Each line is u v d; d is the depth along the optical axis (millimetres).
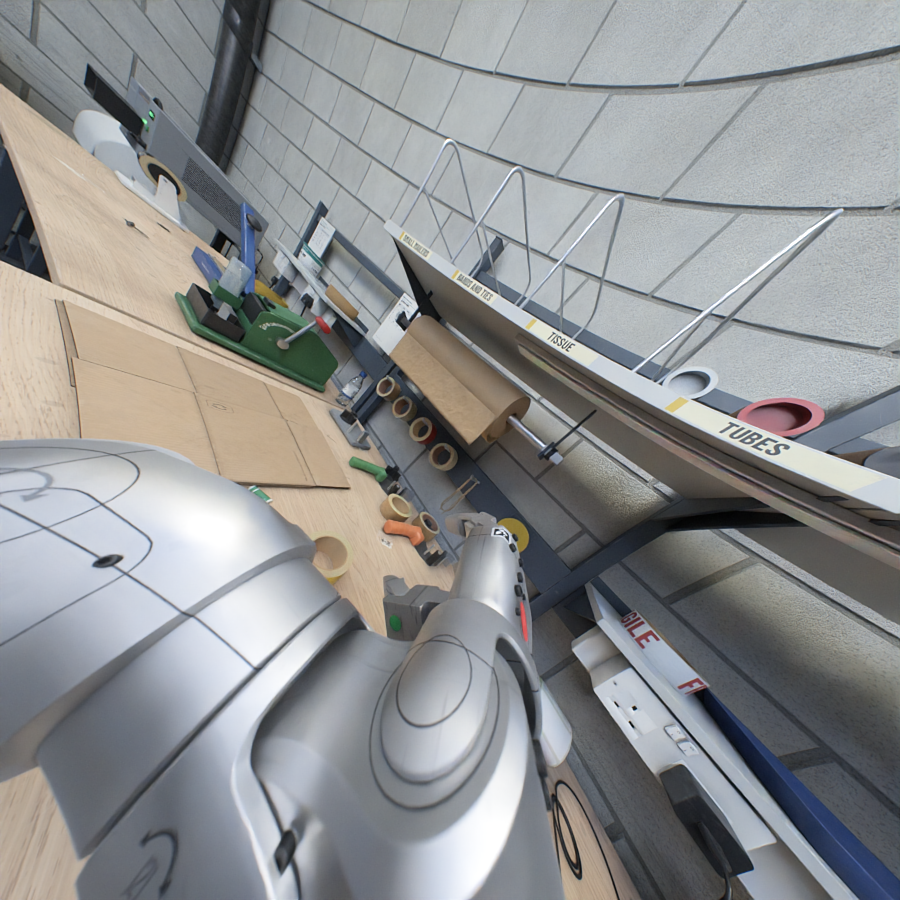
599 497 761
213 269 1187
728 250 762
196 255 1255
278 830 73
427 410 1047
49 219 796
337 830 66
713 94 871
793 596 599
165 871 69
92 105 2356
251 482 514
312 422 860
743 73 850
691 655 638
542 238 1028
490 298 568
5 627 79
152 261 990
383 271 1473
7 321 502
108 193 1189
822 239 700
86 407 441
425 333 764
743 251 749
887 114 717
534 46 1208
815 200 723
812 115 767
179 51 2381
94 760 76
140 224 1170
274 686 80
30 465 98
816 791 573
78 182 1081
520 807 63
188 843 70
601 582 661
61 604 81
